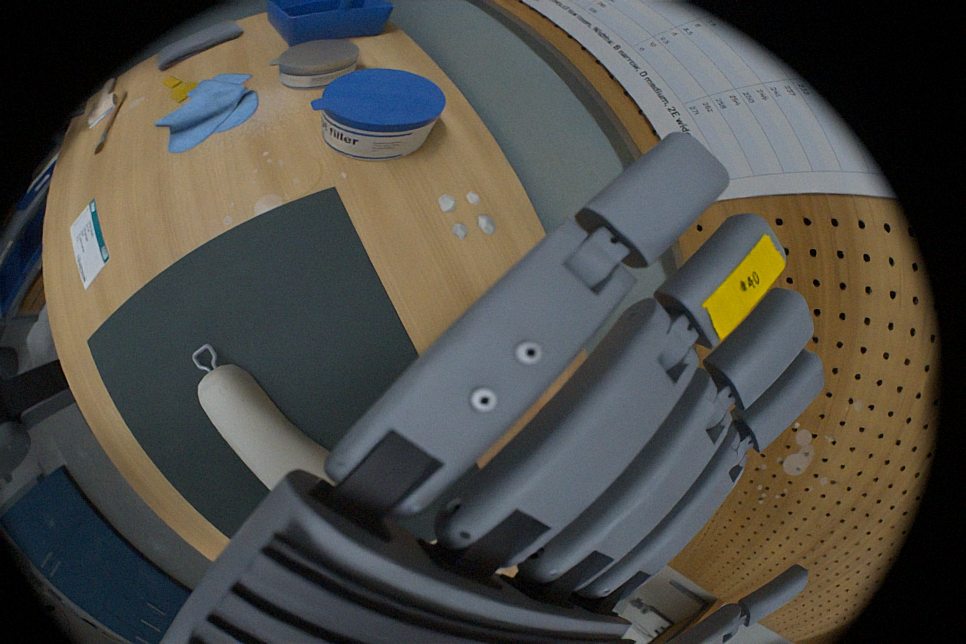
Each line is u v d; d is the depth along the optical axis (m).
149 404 0.175
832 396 0.073
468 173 0.248
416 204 0.240
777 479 0.137
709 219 0.124
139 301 0.149
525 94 0.167
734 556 0.193
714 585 0.229
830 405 0.075
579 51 0.067
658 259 0.209
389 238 0.241
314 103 0.114
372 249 0.239
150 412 0.177
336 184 0.205
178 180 0.128
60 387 0.171
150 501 0.183
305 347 0.235
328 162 0.193
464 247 0.270
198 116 0.086
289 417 0.243
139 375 0.165
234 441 0.187
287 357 0.230
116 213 0.097
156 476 0.188
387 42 0.126
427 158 0.227
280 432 0.220
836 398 0.069
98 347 0.130
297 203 0.195
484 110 0.228
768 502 0.147
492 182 0.260
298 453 0.224
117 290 0.132
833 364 0.068
